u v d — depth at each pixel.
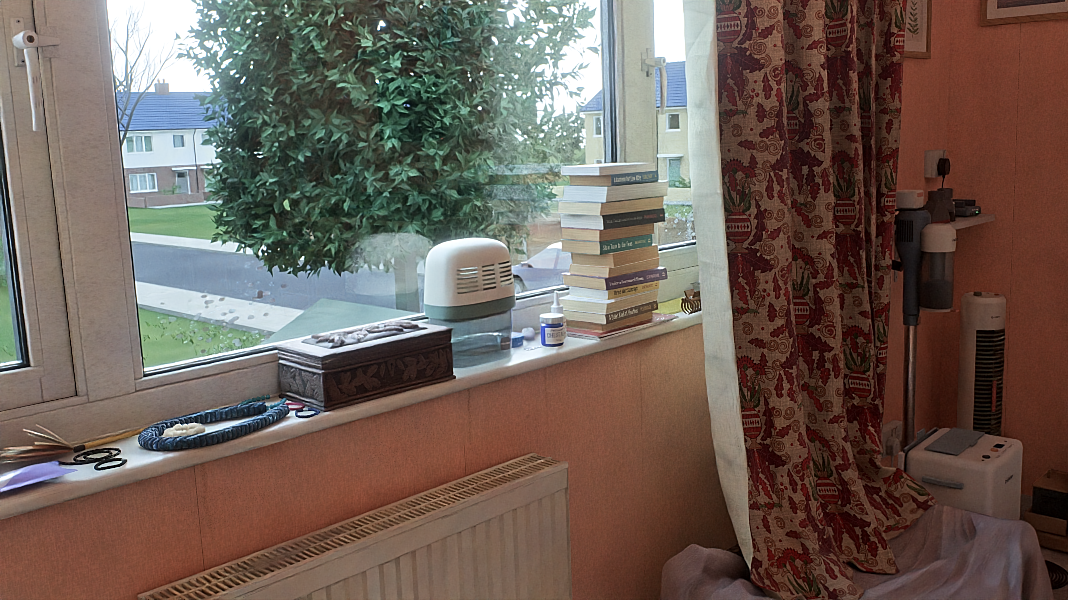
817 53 2.216
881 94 2.680
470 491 1.778
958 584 2.147
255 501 1.559
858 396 2.451
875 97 2.701
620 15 2.291
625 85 2.316
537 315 2.170
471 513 1.732
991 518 2.258
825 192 2.261
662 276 2.215
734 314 2.167
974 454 2.450
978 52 3.226
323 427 1.591
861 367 2.437
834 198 2.434
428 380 1.752
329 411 1.611
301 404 1.644
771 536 2.133
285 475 1.594
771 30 2.097
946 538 2.273
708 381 2.120
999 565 2.173
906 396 2.914
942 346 3.448
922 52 3.101
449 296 1.824
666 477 2.344
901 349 3.216
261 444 1.513
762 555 2.111
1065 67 3.054
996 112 3.214
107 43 1.469
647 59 2.345
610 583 2.225
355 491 1.697
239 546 1.546
